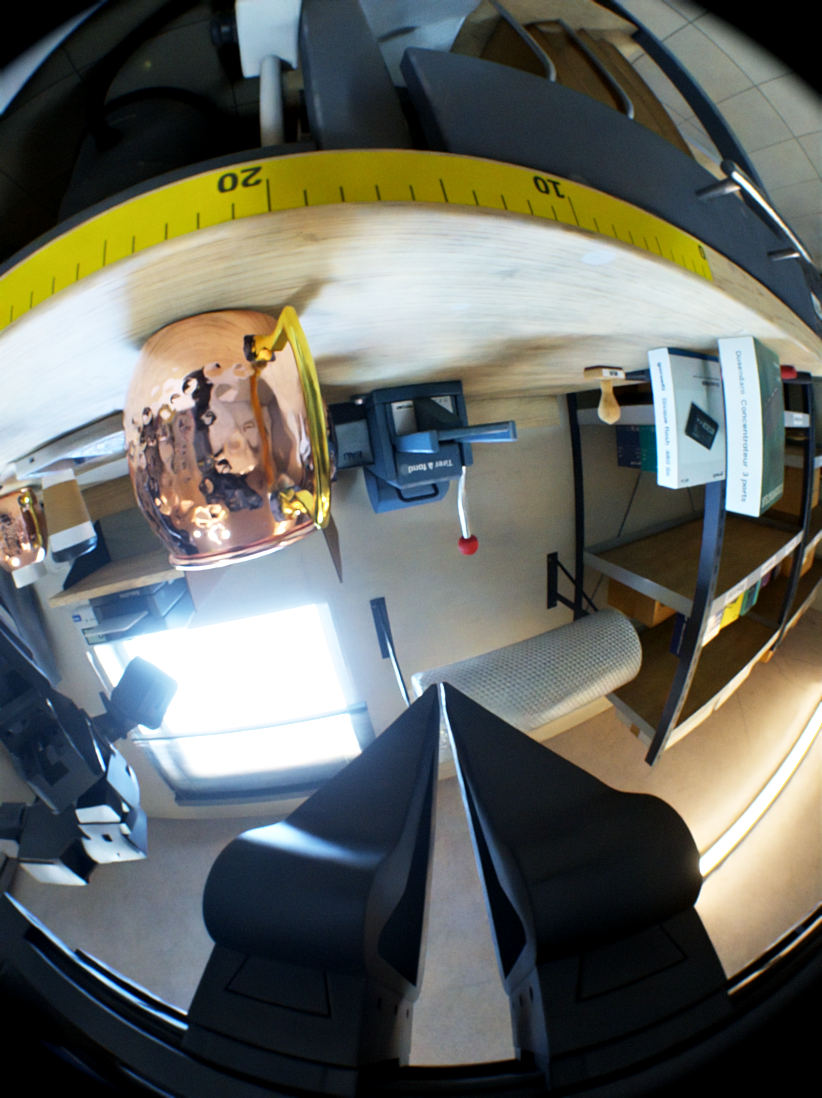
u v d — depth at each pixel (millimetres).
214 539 118
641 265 92
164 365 97
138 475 108
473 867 784
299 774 981
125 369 125
